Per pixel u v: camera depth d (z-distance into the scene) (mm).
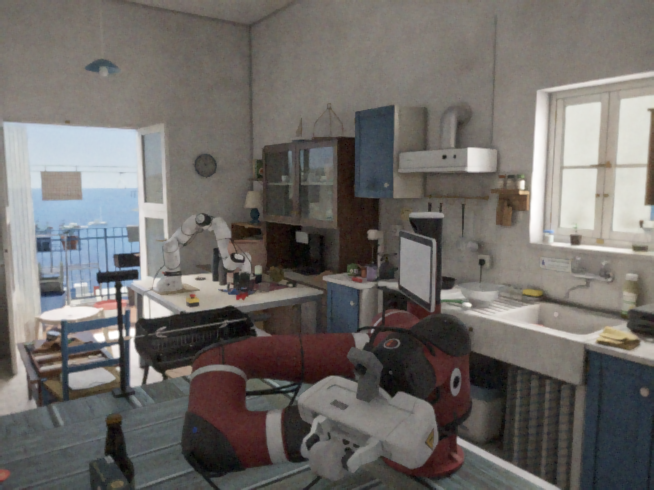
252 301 3632
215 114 5678
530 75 3053
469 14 3379
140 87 5199
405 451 611
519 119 3132
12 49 4551
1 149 4056
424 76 3735
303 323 4512
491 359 3326
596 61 2737
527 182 3107
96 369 3069
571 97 3000
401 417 659
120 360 1672
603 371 2213
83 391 2796
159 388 1735
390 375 728
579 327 2777
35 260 4913
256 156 5902
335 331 3817
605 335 2259
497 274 3326
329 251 4852
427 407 651
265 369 993
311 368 991
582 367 2262
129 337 2377
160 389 1727
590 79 2769
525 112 3096
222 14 5435
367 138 3798
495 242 3322
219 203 5803
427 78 3713
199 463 857
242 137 5888
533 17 3013
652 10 2505
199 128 5589
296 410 871
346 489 1157
